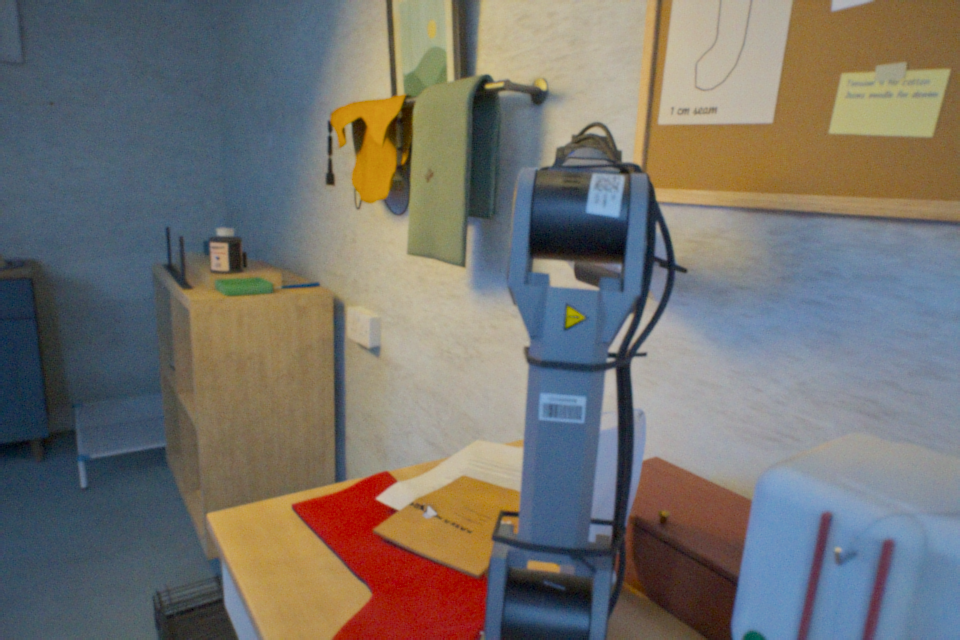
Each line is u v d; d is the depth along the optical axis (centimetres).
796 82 67.6
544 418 38.3
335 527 76.3
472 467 96.1
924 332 60.1
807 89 66.7
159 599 155.0
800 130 67.7
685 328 83.9
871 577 29.7
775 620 34.1
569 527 40.1
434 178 113.8
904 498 30.6
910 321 61.1
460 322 131.1
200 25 277.1
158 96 273.6
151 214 281.7
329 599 64.0
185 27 274.0
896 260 61.7
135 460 252.4
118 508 215.7
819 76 65.5
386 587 65.4
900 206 59.7
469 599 64.3
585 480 39.3
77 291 271.2
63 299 268.8
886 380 63.4
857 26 62.0
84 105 258.9
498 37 111.8
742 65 72.6
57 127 255.2
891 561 29.0
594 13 92.2
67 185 261.2
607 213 38.0
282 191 222.9
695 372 83.1
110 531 201.7
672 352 86.0
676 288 84.5
